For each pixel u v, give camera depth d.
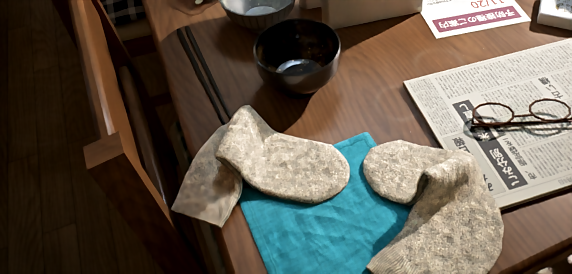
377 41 0.835
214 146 0.682
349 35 0.848
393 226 0.603
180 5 0.919
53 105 1.713
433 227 0.593
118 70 0.911
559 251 0.581
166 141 1.048
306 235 0.599
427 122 0.705
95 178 0.529
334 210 0.620
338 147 0.686
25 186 1.491
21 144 1.601
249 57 0.817
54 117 1.675
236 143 0.643
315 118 0.724
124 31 1.300
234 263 0.579
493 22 0.858
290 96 0.753
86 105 1.708
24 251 1.349
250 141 0.662
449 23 0.860
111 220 1.405
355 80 0.774
